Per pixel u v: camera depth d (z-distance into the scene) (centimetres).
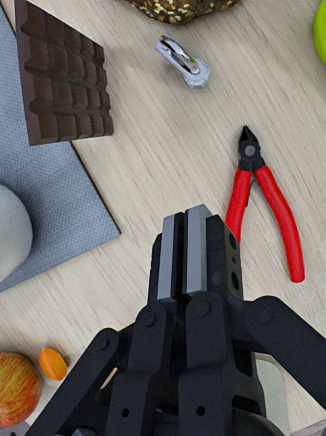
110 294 29.4
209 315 9.6
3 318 32.1
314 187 24.6
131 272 28.5
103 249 28.4
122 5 23.5
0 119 26.5
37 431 10.2
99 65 24.0
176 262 11.7
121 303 29.4
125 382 9.2
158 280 12.2
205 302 9.7
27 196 27.7
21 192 27.7
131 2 22.1
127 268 28.5
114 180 26.9
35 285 30.4
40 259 28.9
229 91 24.0
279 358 7.7
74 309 30.4
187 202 26.4
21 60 13.7
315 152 24.0
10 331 32.4
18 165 27.2
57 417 10.2
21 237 24.8
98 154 26.6
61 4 24.0
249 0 22.1
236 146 24.8
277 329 8.2
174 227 12.7
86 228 27.6
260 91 23.6
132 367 9.9
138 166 26.3
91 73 21.5
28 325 31.7
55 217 27.8
